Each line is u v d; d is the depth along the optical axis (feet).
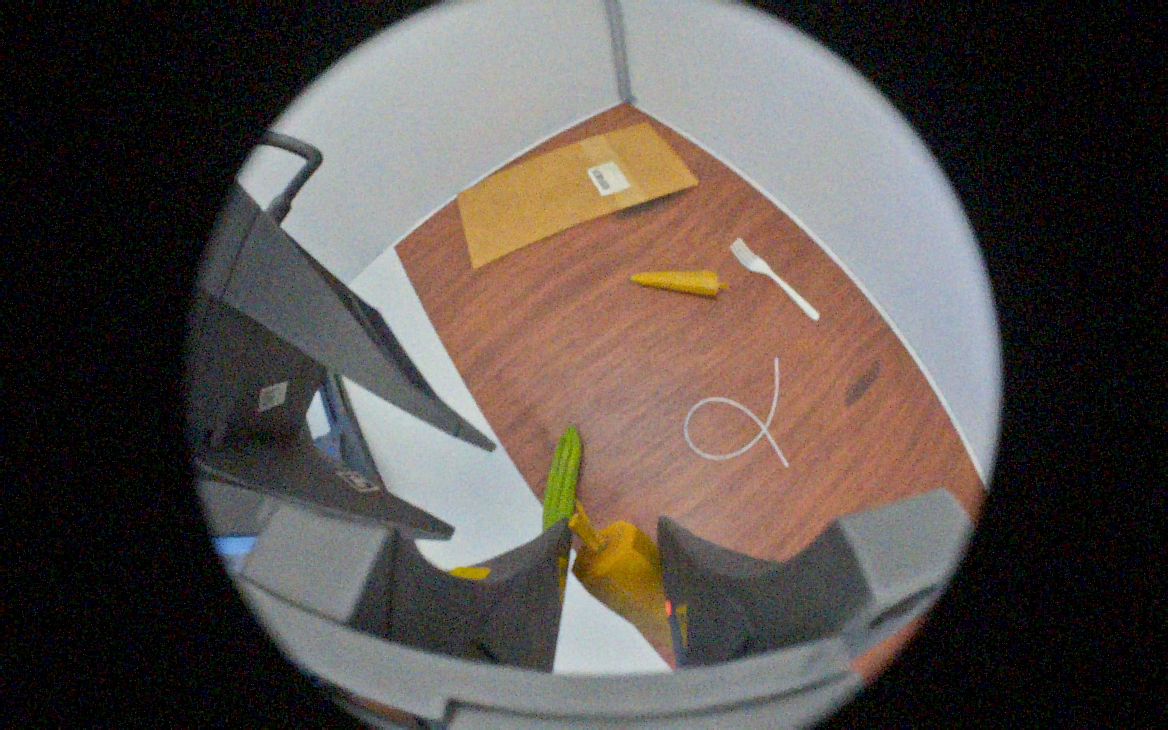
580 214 1.795
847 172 1.133
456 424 0.358
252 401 0.265
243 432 0.261
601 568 0.373
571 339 1.644
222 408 0.218
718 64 1.234
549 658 0.283
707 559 0.242
